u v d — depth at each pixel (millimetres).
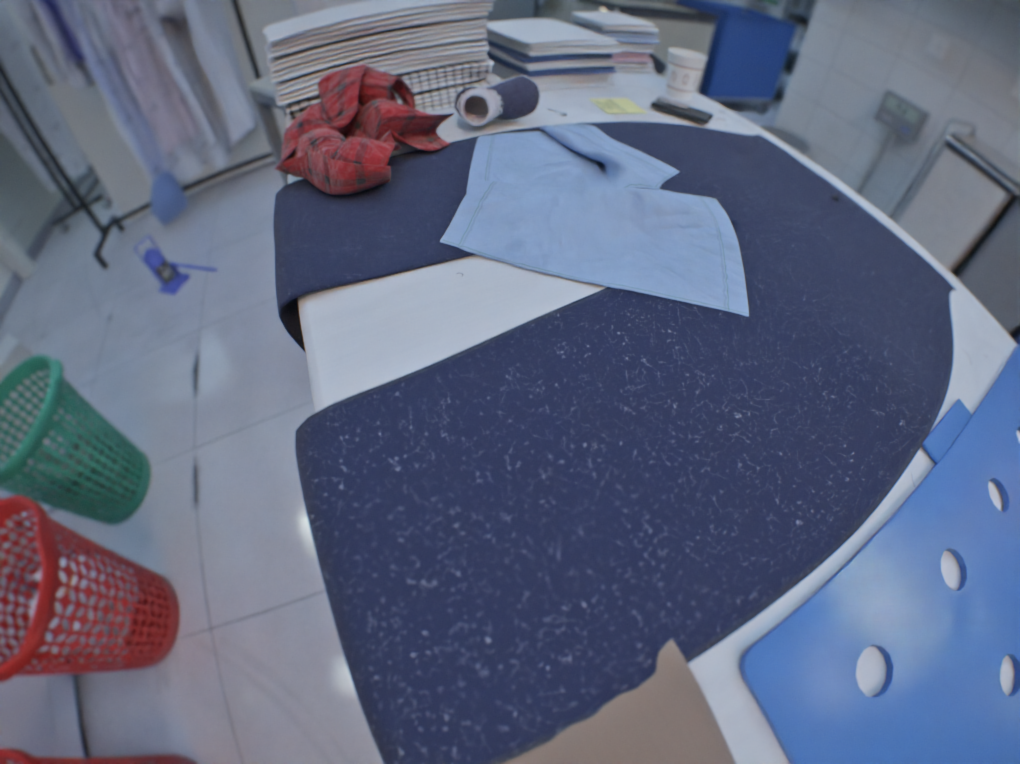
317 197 408
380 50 460
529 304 323
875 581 192
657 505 228
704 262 348
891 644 169
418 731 158
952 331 319
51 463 694
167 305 1541
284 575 958
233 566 959
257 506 1061
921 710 143
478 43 504
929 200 1008
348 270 338
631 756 155
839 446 247
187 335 1433
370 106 429
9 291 1658
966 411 260
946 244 1008
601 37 583
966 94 892
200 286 1600
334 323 313
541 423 258
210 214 1959
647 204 366
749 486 233
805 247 375
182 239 1836
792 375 281
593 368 282
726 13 2061
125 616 658
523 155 455
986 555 189
